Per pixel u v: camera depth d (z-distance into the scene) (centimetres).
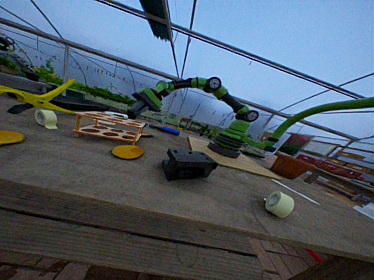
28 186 12.0
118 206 13.1
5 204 41.0
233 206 18.3
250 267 44.5
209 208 16.2
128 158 22.5
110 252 36.8
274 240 15.2
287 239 15.1
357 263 25.7
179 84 38.4
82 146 22.6
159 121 613.9
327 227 20.3
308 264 71.3
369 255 16.6
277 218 18.6
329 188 286.0
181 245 44.9
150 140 40.5
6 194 44.3
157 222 51.2
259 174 37.8
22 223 37.4
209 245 48.1
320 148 365.8
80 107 53.8
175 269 37.4
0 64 89.9
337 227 21.2
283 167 45.9
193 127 630.5
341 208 31.0
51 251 33.3
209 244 48.5
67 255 33.4
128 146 26.7
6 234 33.9
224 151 46.5
